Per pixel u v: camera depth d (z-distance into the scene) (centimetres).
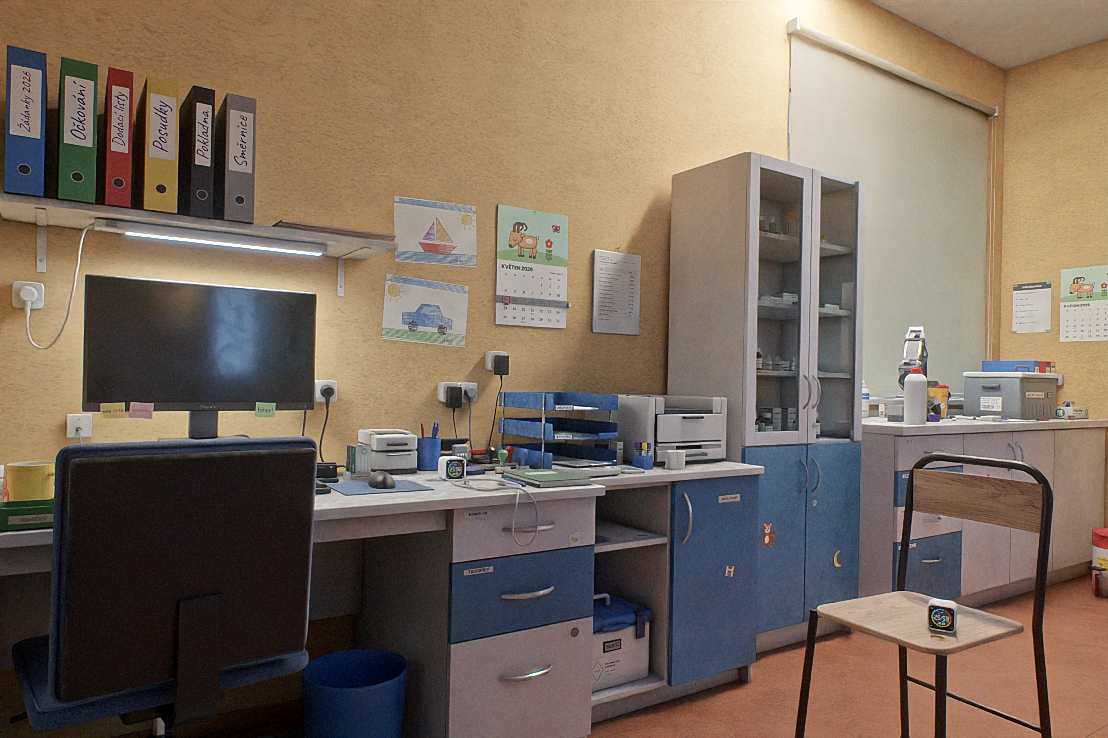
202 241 190.1
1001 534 345.7
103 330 175.9
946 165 421.4
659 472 228.5
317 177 225.6
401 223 240.6
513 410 264.9
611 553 255.2
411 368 243.1
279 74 219.1
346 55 230.2
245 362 194.7
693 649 236.1
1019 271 451.7
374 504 161.5
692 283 290.6
